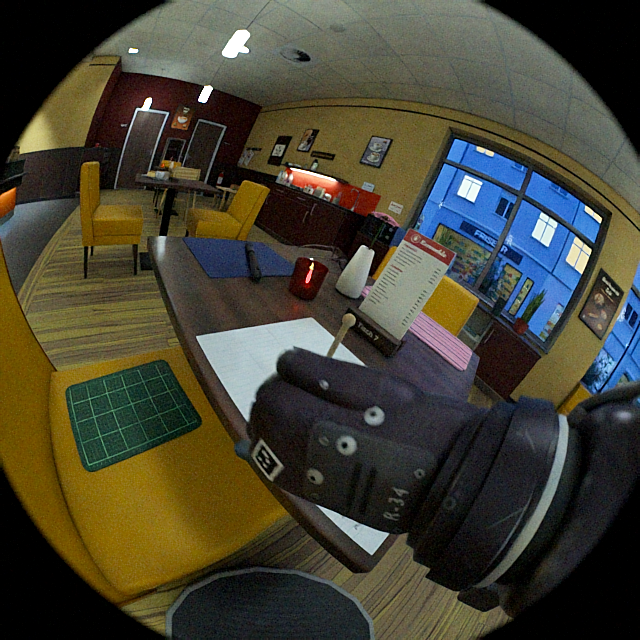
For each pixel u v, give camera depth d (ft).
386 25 2.834
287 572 1.115
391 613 1.097
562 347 5.445
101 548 0.353
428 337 1.854
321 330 1.305
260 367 0.888
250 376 0.827
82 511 0.449
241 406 0.702
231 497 1.078
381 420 0.216
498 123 5.405
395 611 1.123
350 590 1.422
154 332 3.727
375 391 0.237
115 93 6.056
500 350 6.297
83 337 2.675
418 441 0.187
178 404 1.443
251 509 1.062
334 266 2.554
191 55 5.549
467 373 1.608
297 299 1.514
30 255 2.816
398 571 1.720
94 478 0.670
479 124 5.987
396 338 1.387
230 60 6.719
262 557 1.600
